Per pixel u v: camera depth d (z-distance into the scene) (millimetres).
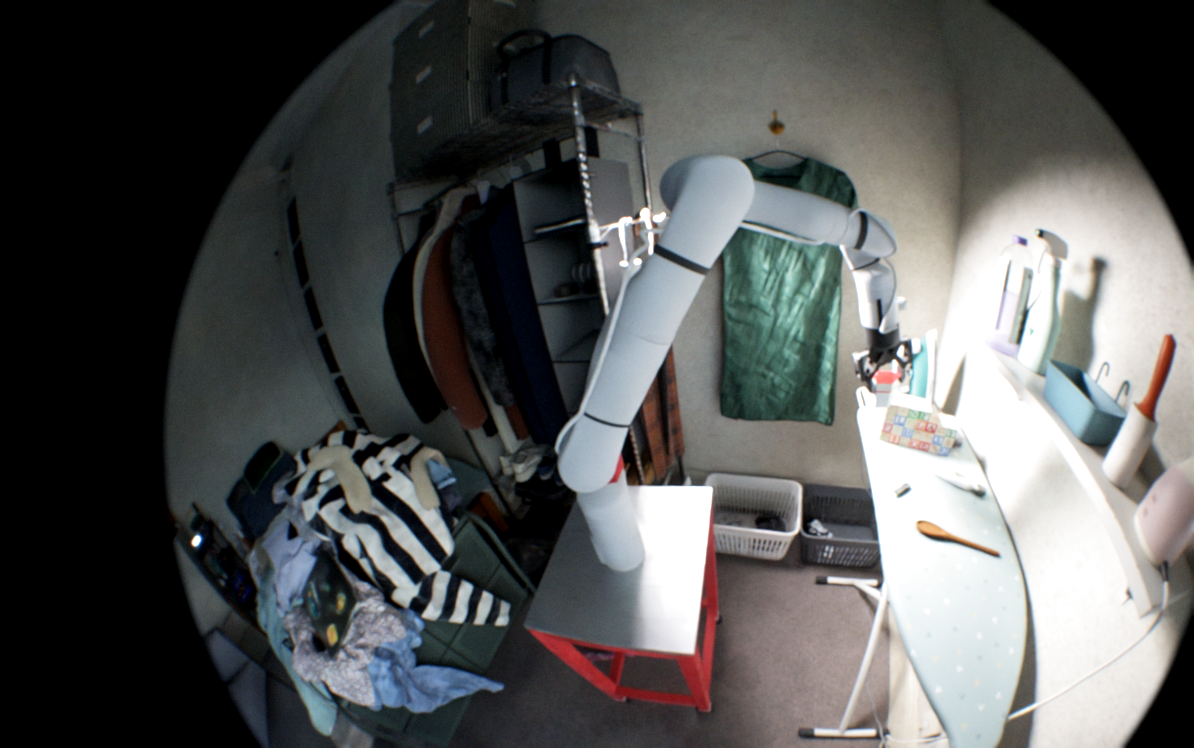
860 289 538
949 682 356
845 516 1633
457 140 595
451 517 848
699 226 329
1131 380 213
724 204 318
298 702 585
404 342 936
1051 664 291
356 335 1357
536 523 1845
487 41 427
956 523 605
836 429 1426
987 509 614
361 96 430
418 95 484
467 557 975
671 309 388
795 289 1039
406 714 586
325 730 415
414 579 703
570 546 742
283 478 542
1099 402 269
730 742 914
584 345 1127
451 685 757
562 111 710
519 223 773
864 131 708
